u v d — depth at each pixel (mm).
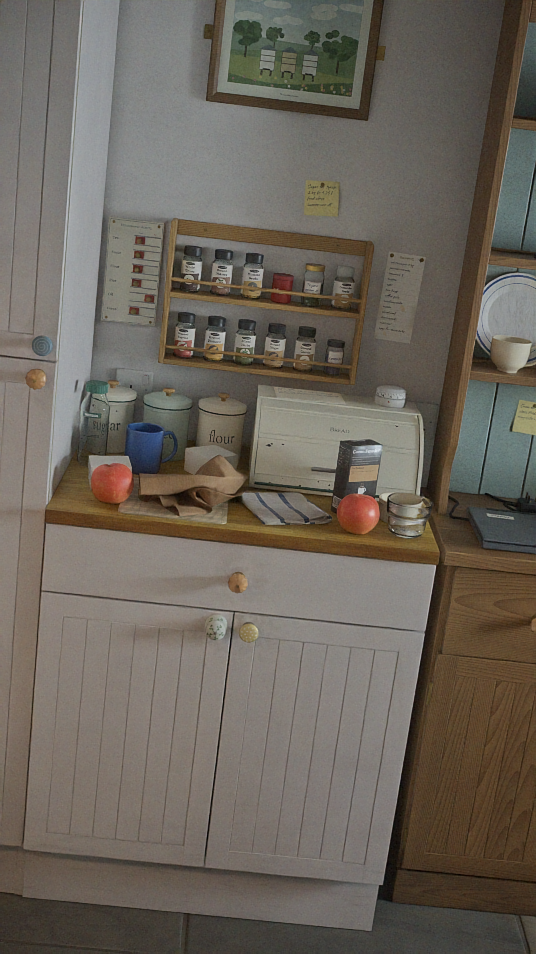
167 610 2485
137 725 2559
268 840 2638
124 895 2734
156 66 2750
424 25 2729
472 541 2681
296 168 2815
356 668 2523
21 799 2618
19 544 2456
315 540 2432
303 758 2582
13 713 2560
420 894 2866
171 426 2779
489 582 2637
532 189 2809
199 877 2721
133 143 2797
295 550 2450
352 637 2503
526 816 2800
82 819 2621
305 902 2741
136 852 2644
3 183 2255
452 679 2701
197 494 2530
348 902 2741
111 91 2726
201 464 2704
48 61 2195
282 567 2459
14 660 2526
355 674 2527
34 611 2495
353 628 2498
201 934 2689
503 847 2823
